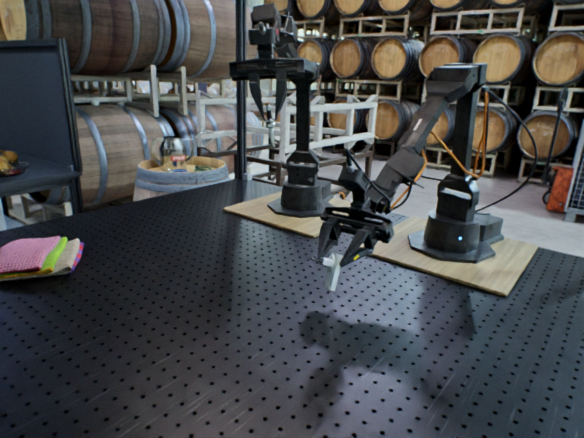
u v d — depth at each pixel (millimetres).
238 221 1249
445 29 7283
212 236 1126
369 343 694
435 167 6396
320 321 751
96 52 2659
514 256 1046
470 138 980
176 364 626
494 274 943
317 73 1164
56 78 2172
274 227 1210
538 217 4142
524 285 915
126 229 1152
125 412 535
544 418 550
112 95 3988
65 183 2199
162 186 2057
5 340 666
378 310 794
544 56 5038
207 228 1183
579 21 5809
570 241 3528
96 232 1123
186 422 523
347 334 716
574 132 5092
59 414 528
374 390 589
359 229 772
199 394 569
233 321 741
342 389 588
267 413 541
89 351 648
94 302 785
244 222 1242
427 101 909
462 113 971
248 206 1366
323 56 6845
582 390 604
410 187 852
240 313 767
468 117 961
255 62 834
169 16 3165
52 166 2325
